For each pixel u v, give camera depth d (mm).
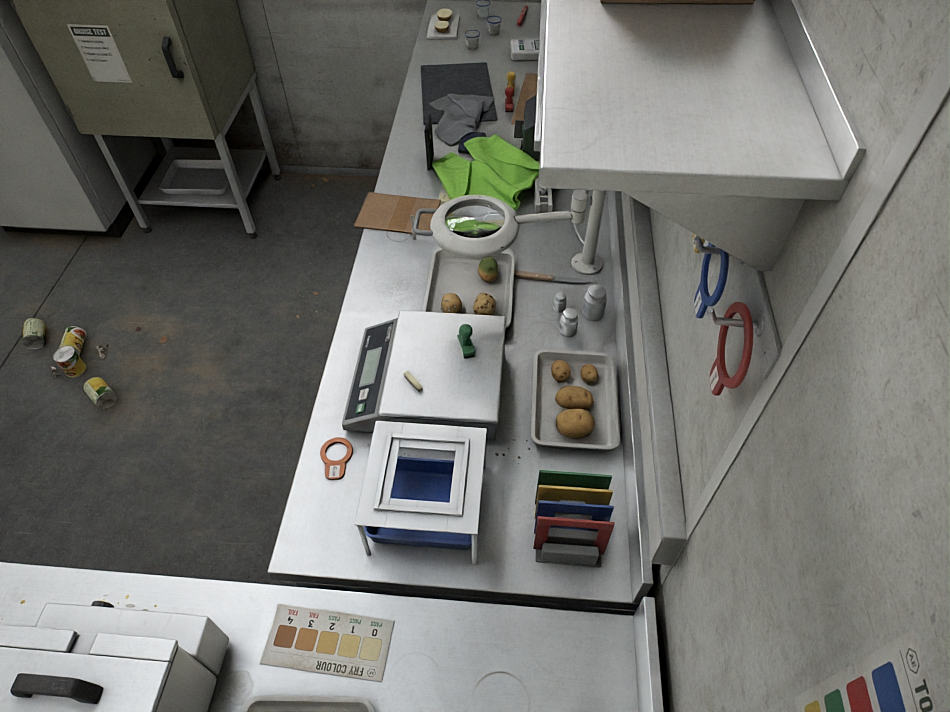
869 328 513
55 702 915
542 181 585
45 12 2334
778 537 658
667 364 1176
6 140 2699
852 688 506
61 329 2820
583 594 1206
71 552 2213
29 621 1191
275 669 1136
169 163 3245
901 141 481
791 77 658
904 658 444
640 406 1205
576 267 1715
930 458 430
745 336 712
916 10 477
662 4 757
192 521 2275
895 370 475
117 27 2352
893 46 504
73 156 2800
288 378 2644
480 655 1145
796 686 600
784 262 685
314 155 3373
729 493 809
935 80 445
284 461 2413
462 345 1421
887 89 509
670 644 1041
